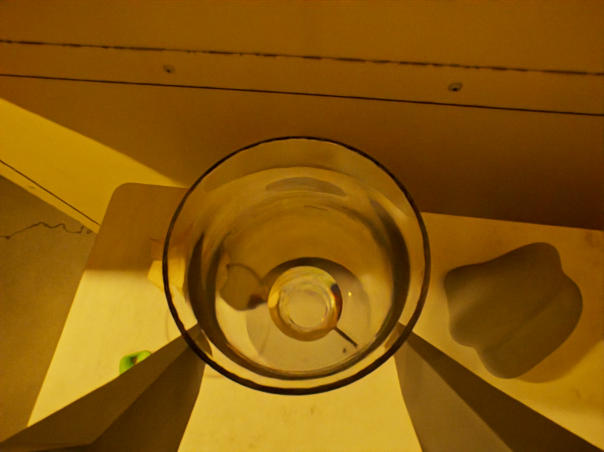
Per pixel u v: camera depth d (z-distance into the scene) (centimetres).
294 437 21.5
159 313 24.8
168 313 24.8
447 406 8.3
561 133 28.4
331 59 24.9
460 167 34.9
